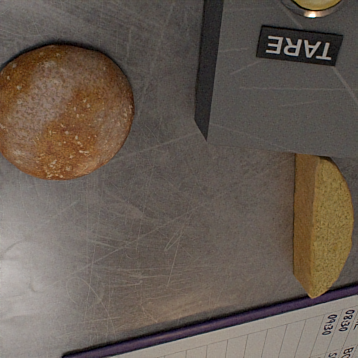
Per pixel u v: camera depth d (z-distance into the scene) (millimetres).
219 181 256
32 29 180
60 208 236
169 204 256
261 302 341
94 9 182
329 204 256
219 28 177
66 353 311
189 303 316
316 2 160
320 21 172
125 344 319
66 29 184
